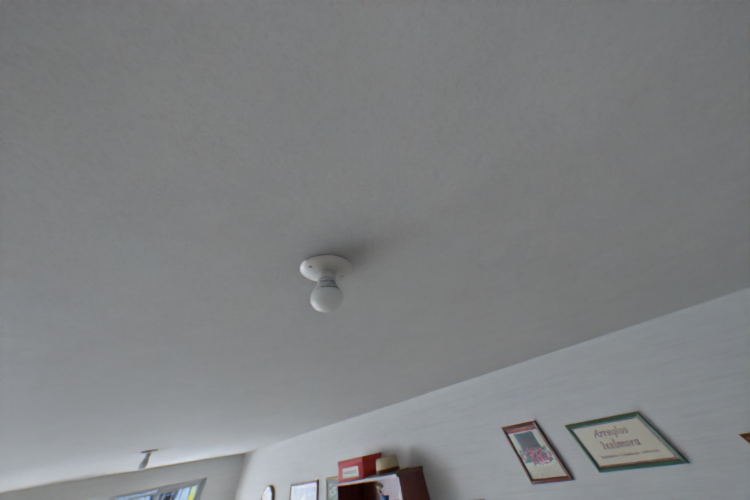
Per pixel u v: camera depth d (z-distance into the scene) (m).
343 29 0.230
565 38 0.266
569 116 0.339
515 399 1.664
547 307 0.938
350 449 2.367
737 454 1.023
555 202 0.473
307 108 0.276
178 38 0.216
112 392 0.839
